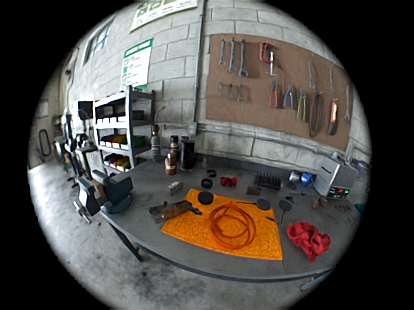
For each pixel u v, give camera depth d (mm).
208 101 768
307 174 652
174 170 713
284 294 372
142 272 642
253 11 327
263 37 434
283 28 332
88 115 906
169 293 508
